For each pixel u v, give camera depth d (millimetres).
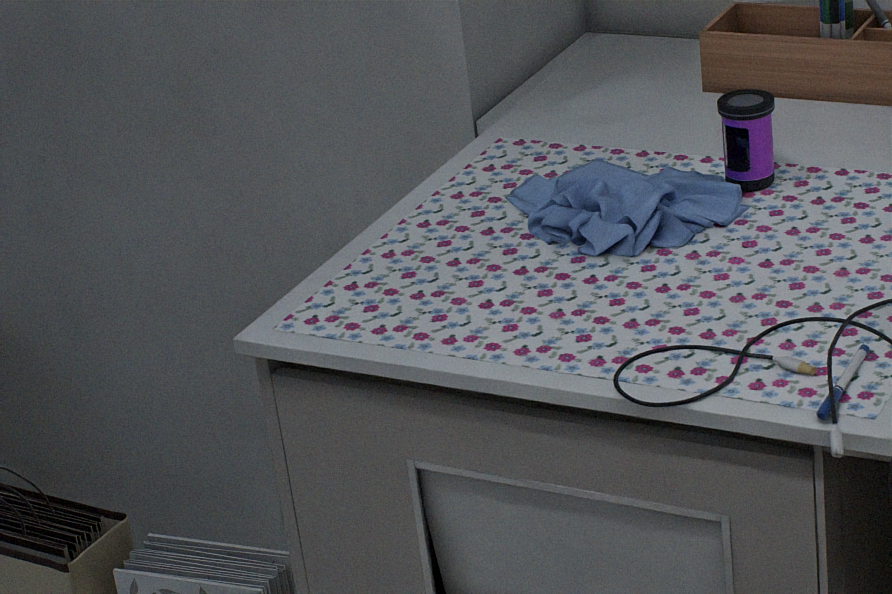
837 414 1961
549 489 2156
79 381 3344
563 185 2418
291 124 2893
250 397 3176
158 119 3006
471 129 2752
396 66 2763
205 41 2899
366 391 2218
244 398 3183
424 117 2779
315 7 2782
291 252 3002
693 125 2648
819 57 2645
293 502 2350
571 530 2186
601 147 2614
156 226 3106
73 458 3437
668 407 2014
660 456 2069
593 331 2167
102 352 3287
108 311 3238
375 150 2844
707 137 2607
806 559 2042
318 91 2844
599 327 2174
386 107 2802
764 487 2026
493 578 2292
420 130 2792
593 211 2381
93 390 3338
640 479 2095
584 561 2206
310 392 2258
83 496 3469
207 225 3056
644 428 2077
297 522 2360
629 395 2040
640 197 2386
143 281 3171
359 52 2781
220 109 2942
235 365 3160
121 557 3004
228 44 2882
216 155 2985
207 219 3050
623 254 2316
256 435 3208
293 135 2901
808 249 2284
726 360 2078
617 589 2209
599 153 2597
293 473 2327
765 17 2786
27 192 3203
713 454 2037
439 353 2162
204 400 3227
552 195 2425
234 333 3130
